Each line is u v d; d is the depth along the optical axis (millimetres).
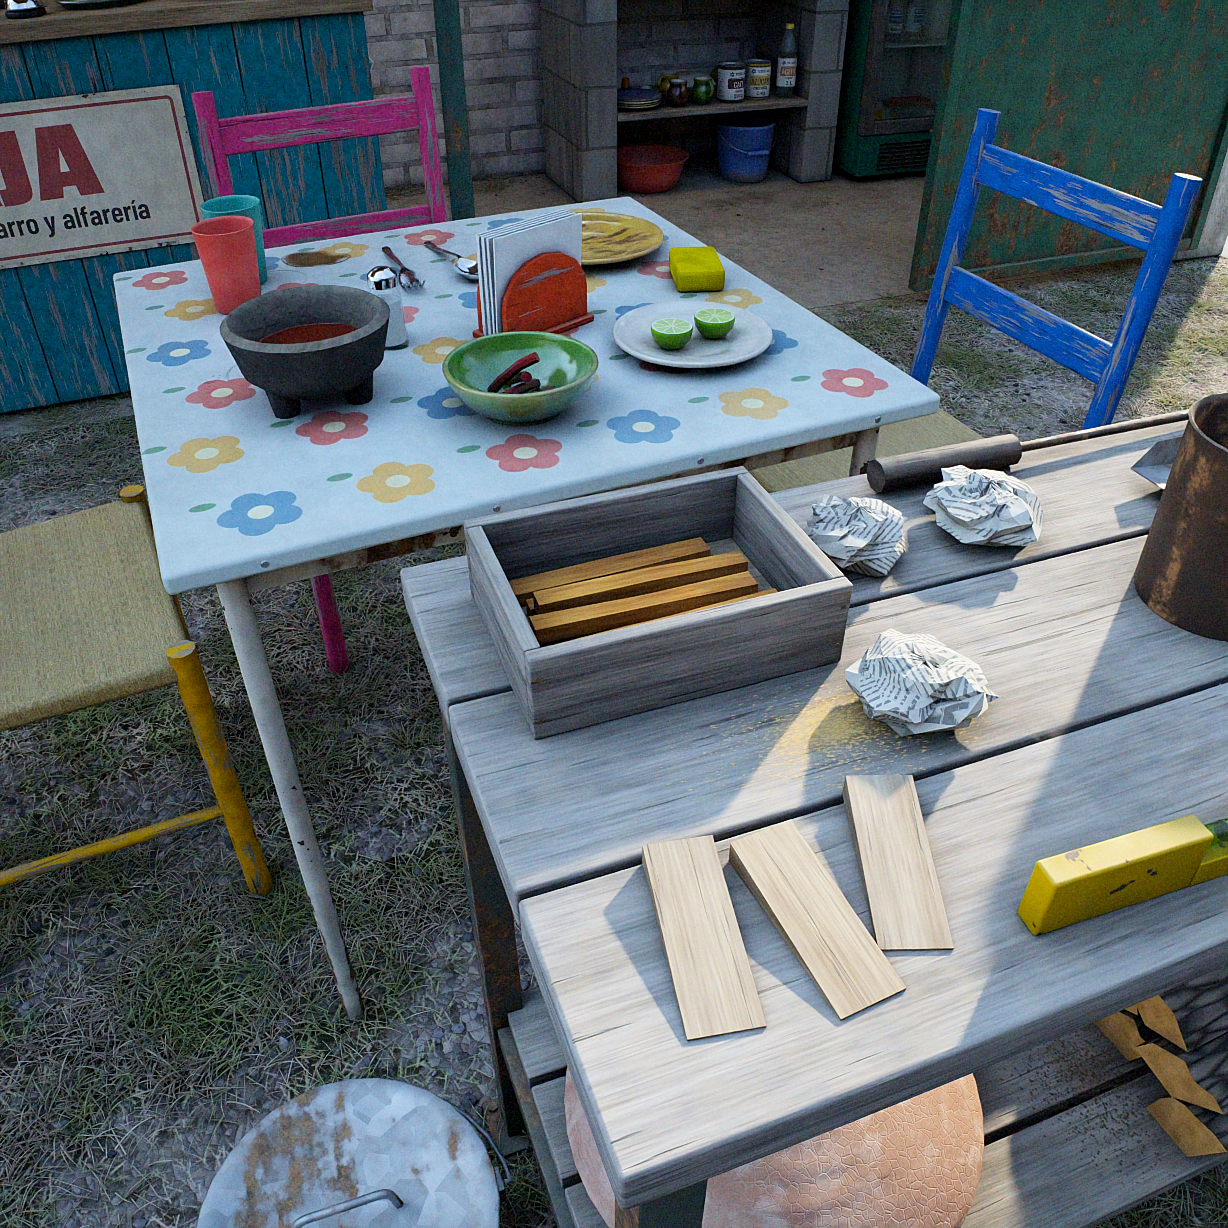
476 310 1241
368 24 3771
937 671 588
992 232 3089
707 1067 445
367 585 2039
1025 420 2573
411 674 1826
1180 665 650
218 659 1855
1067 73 2868
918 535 767
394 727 1712
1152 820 551
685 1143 419
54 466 2401
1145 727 607
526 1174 1156
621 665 591
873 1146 849
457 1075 1250
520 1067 1009
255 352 950
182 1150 1173
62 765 1657
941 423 1646
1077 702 624
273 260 1389
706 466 986
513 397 952
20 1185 1136
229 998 1315
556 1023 480
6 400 2582
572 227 1143
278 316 1056
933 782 574
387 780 1633
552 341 1062
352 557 938
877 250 3555
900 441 1600
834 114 4065
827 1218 813
